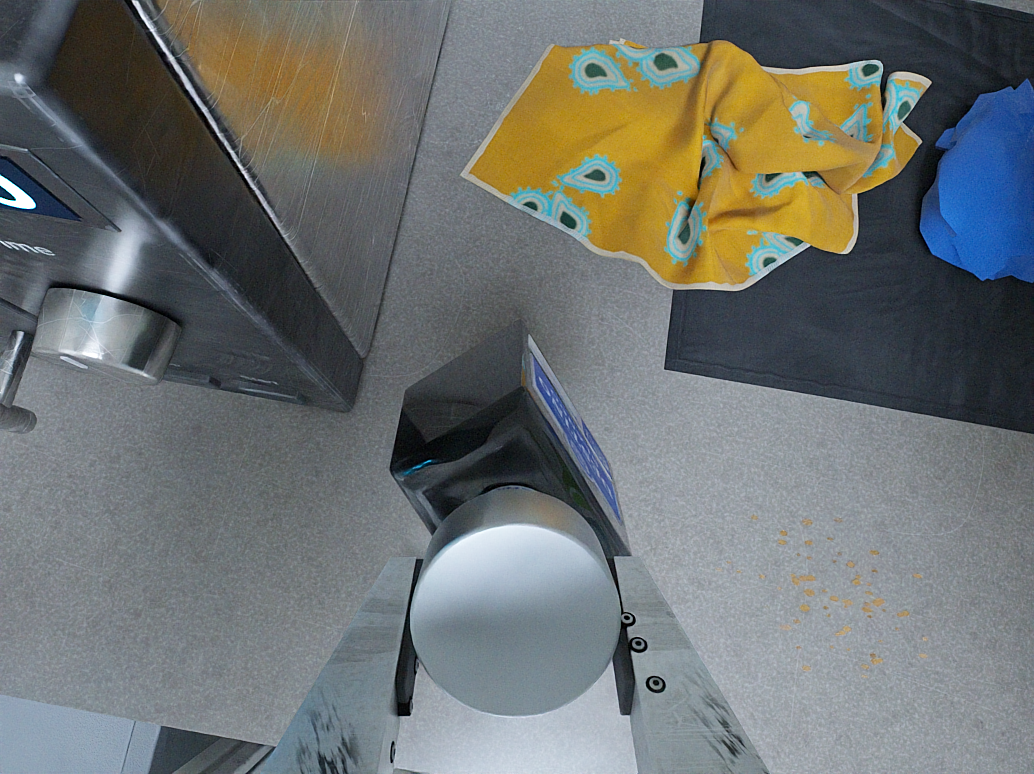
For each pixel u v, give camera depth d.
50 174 0.132
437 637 0.127
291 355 0.257
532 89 0.436
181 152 0.152
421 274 0.405
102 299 0.211
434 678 0.128
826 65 0.453
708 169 0.408
